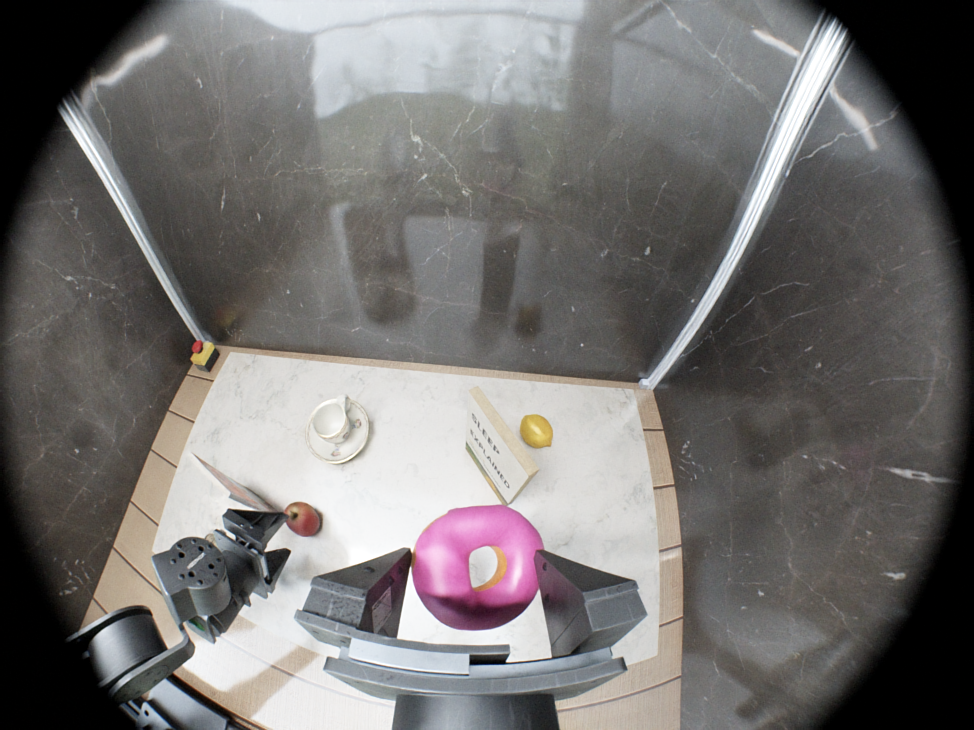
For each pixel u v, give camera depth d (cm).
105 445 21.4
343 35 13.0
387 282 44.8
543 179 30.3
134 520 23.2
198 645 14.8
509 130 25.3
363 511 40.7
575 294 44.6
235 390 51.5
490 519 17.4
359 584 8.4
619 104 19.9
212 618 10.4
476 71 18.9
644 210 31.1
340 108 21.4
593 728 15.5
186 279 39.9
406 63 17.6
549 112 22.7
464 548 16.0
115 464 23.3
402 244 39.2
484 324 51.3
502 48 16.2
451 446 49.8
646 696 18.0
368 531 38.7
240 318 51.4
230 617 12.3
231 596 14.0
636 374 59.5
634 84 17.1
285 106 19.0
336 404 45.9
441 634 28.7
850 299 11.1
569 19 12.0
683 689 16.8
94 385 19.8
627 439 52.3
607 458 49.6
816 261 15.2
